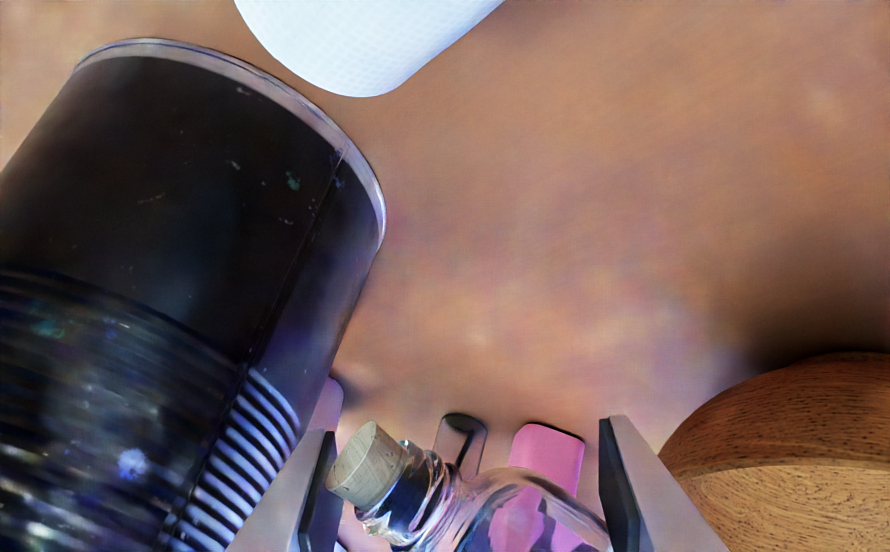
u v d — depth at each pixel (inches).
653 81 7.21
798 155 7.47
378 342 12.48
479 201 9.13
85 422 6.36
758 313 9.46
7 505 5.93
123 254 7.02
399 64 5.74
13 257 6.92
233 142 7.89
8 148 10.79
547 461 12.88
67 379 6.43
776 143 7.42
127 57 8.33
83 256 6.93
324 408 13.55
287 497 5.89
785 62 6.74
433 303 11.14
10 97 9.89
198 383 6.95
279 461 7.87
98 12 8.34
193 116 7.87
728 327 9.83
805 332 9.53
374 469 5.97
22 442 6.14
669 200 8.34
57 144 7.73
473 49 7.43
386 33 5.35
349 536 21.66
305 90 8.44
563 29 7.01
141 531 6.37
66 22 8.59
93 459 6.29
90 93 8.12
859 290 8.71
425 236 9.93
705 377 10.85
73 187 7.32
